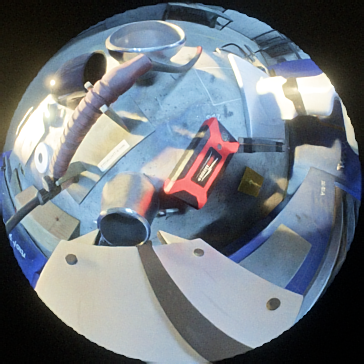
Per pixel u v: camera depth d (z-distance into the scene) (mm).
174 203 240
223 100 194
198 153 173
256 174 270
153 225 243
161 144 191
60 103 60
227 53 740
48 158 108
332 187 98
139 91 143
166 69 82
